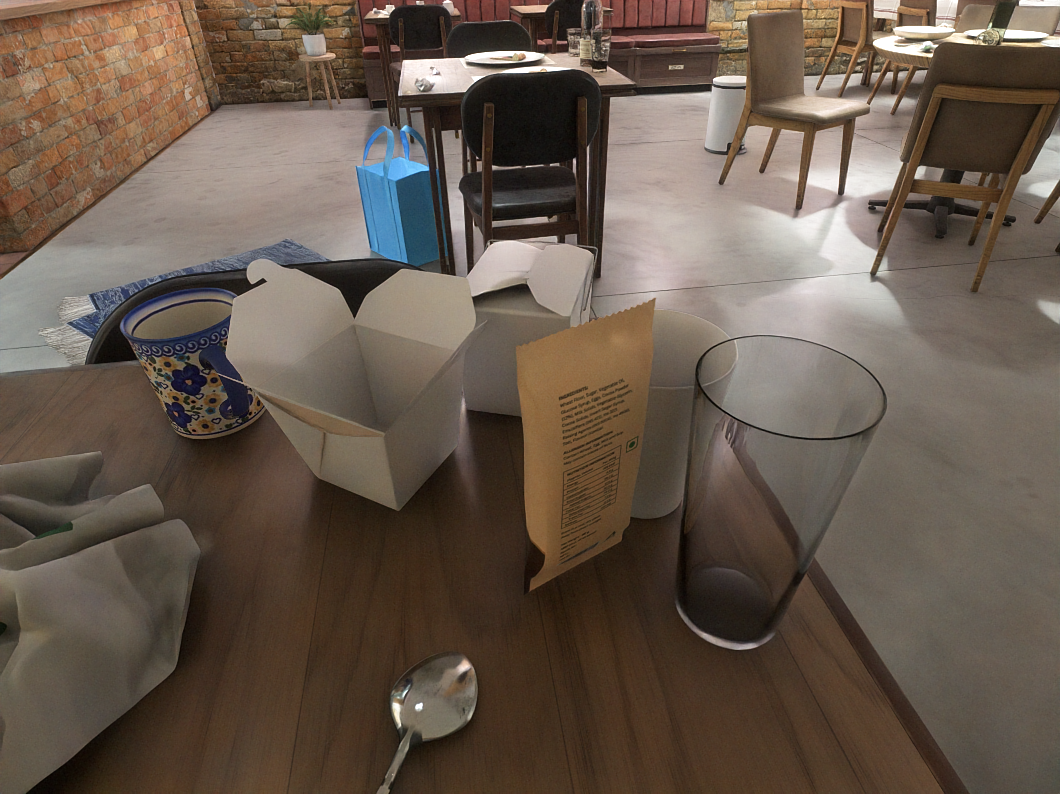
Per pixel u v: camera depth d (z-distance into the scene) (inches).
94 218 128.47
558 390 10.65
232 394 17.31
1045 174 140.27
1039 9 121.50
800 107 120.73
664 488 15.23
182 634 13.61
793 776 11.05
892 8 208.10
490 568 14.91
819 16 239.21
